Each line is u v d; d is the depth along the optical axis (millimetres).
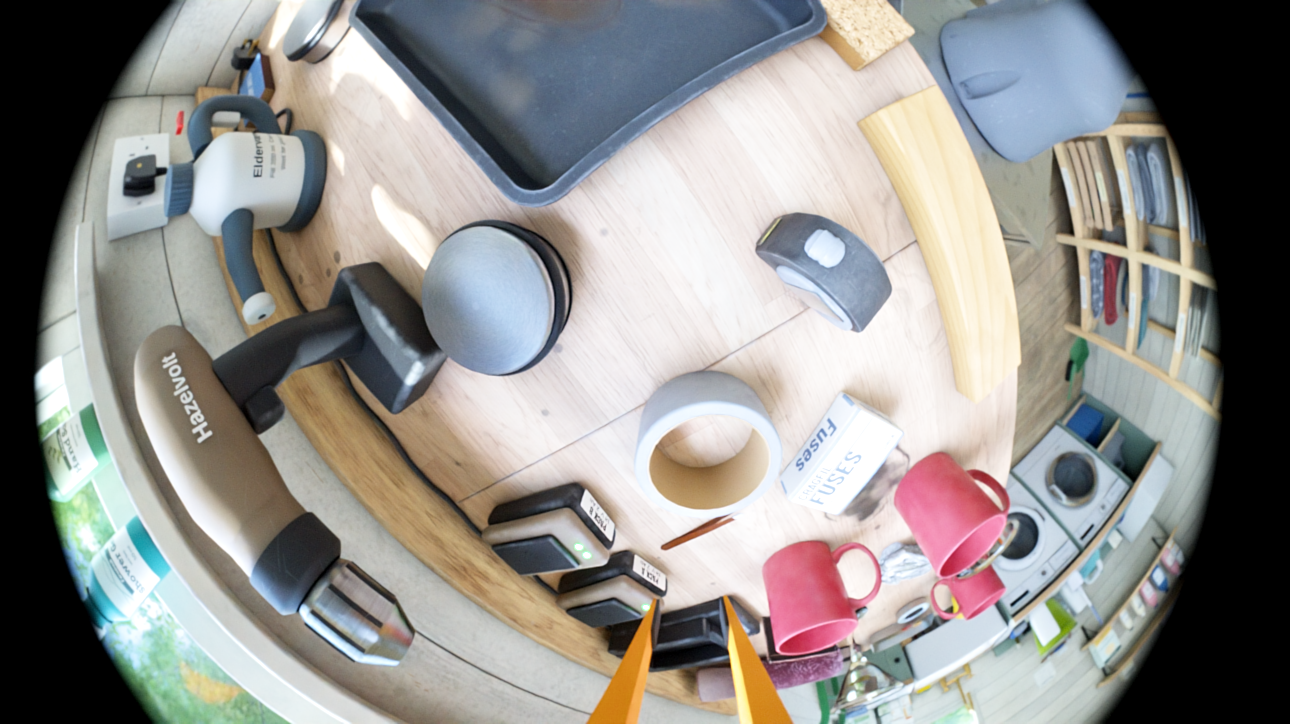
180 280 105
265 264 203
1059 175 478
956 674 748
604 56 142
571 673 306
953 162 114
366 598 90
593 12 127
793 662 367
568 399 241
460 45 138
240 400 90
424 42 134
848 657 375
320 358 156
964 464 228
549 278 170
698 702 407
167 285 89
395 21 120
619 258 198
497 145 166
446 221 197
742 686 74
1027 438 1086
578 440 256
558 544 238
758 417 178
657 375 226
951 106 189
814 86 136
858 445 199
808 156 158
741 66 115
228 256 112
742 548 288
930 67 173
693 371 222
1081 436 751
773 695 63
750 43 128
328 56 127
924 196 130
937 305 179
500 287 167
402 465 287
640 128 137
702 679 399
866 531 270
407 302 210
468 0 118
